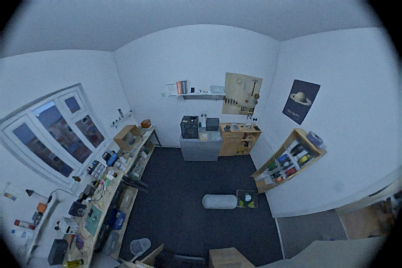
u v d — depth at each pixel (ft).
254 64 2.891
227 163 6.001
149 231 2.427
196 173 5.538
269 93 3.756
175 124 5.926
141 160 5.314
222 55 2.901
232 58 2.927
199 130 5.563
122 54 2.552
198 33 2.241
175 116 5.481
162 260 1.020
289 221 1.714
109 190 1.865
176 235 2.449
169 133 6.543
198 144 4.941
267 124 4.326
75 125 1.594
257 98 3.905
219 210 3.477
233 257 1.038
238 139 5.115
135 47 2.457
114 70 2.909
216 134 5.032
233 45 2.466
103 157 2.884
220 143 4.793
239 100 4.364
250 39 2.061
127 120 4.846
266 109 4.294
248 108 4.550
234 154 6.244
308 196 1.085
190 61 3.231
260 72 3.092
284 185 2.469
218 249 1.628
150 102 4.802
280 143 3.221
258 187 3.834
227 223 2.827
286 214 1.667
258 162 4.827
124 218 2.326
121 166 2.787
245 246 1.628
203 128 5.729
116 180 2.251
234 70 3.330
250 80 3.476
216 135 4.957
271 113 3.869
